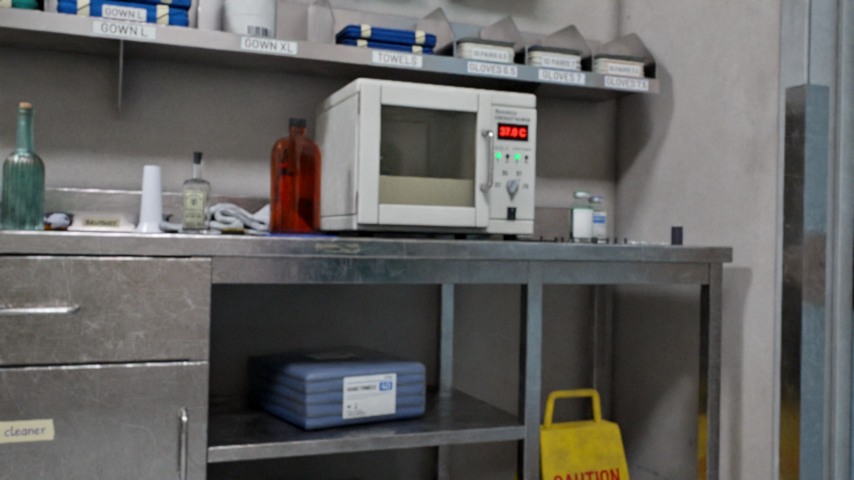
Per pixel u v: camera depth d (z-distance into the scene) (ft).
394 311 6.568
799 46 5.345
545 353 7.061
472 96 5.235
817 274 5.310
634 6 7.105
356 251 4.666
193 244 4.345
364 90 4.977
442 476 6.451
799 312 5.285
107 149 5.800
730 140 5.969
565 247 5.155
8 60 5.578
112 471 4.202
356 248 4.666
